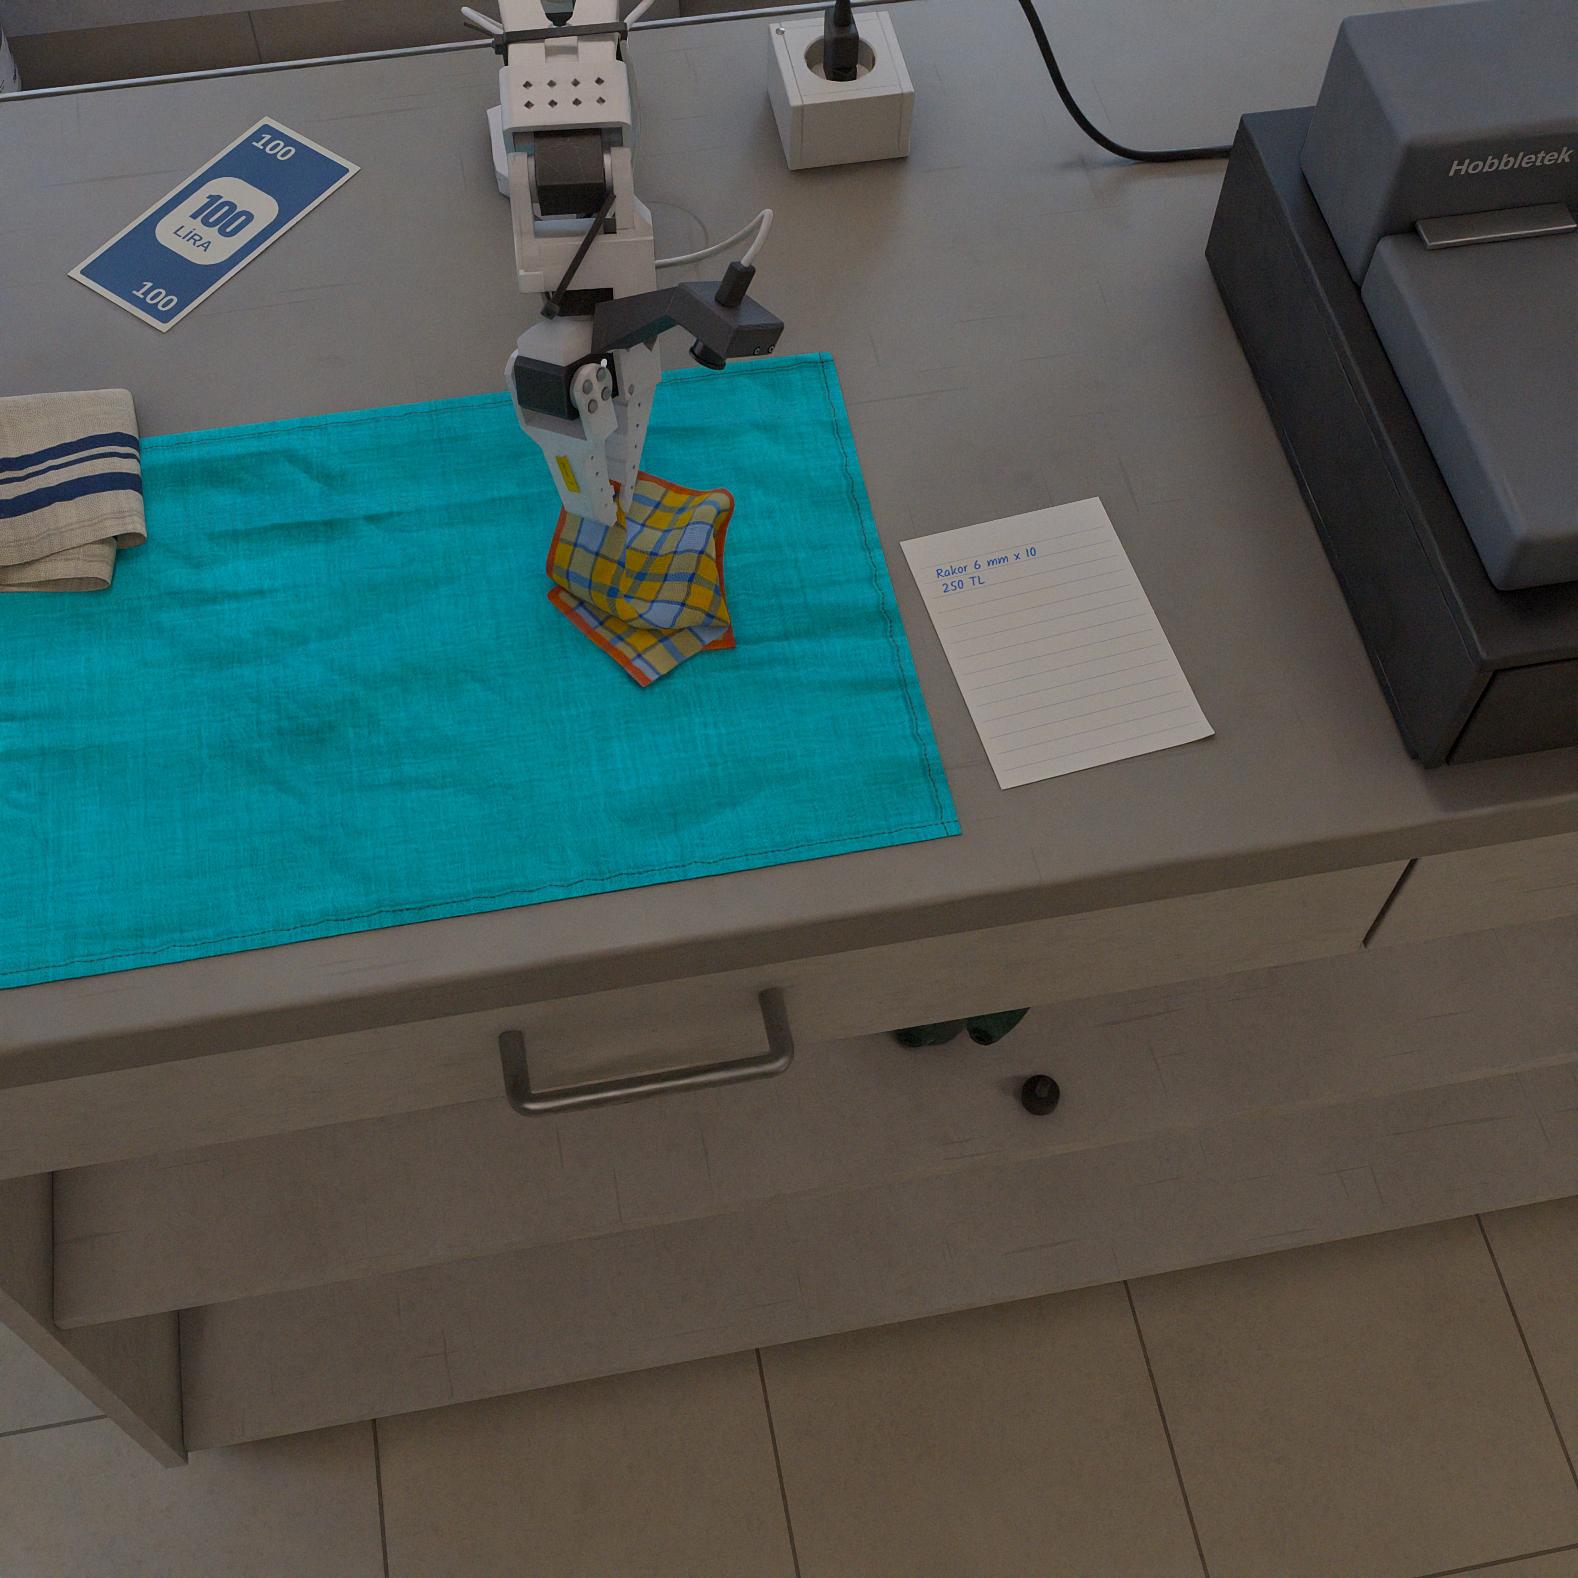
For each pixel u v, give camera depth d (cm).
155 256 107.8
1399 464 89.1
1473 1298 176.6
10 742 91.8
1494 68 89.3
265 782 91.0
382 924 87.4
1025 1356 173.3
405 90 115.1
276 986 85.9
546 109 83.5
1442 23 90.8
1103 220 110.7
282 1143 133.7
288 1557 163.7
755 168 112.3
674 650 94.6
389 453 101.0
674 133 113.6
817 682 94.4
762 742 92.6
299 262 107.9
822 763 92.1
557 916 87.9
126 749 91.7
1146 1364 173.1
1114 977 105.0
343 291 106.9
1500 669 84.9
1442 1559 165.2
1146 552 98.8
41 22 244.2
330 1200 131.7
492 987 87.5
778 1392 171.3
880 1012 103.2
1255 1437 170.1
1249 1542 165.7
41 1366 171.2
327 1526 165.0
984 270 108.5
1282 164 98.8
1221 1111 136.1
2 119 113.3
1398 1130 172.0
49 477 97.4
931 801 91.1
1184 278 108.5
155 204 109.9
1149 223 110.6
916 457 101.7
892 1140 134.6
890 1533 165.5
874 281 107.9
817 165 112.2
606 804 90.7
